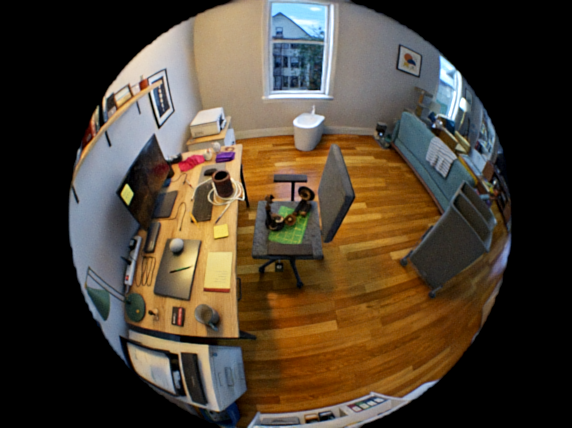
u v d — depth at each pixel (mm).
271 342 1256
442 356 970
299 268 1652
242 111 2607
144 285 764
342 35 1737
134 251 850
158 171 1034
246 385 1011
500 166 1889
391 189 2298
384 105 2714
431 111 2726
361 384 996
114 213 766
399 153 2620
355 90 2501
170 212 1051
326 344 1245
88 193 516
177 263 843
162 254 867
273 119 2801
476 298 1271
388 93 2523
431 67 1905
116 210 787
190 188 1198
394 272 1608
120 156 802
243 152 2717
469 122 2552
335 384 1023
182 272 816
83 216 470
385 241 1820
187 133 1922
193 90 1954
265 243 1260
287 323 1355
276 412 852
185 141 1878
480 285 1361
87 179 495
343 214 908
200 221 1032
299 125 2410
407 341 1185
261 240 1273
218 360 718
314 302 1464
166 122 1389
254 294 1497
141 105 930
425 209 2103
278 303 1457
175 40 1011
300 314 1402
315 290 1529
